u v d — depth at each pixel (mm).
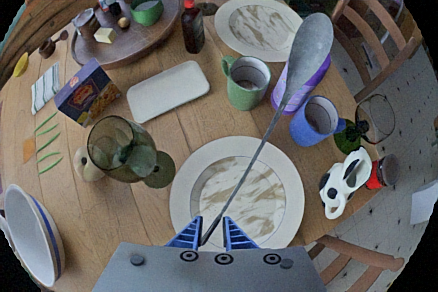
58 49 562
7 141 467
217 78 502
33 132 467
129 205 422
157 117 477
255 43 524
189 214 401
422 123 1254
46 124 479
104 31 481
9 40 591
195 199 415
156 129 469
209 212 412
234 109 479
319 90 493
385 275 862
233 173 433
